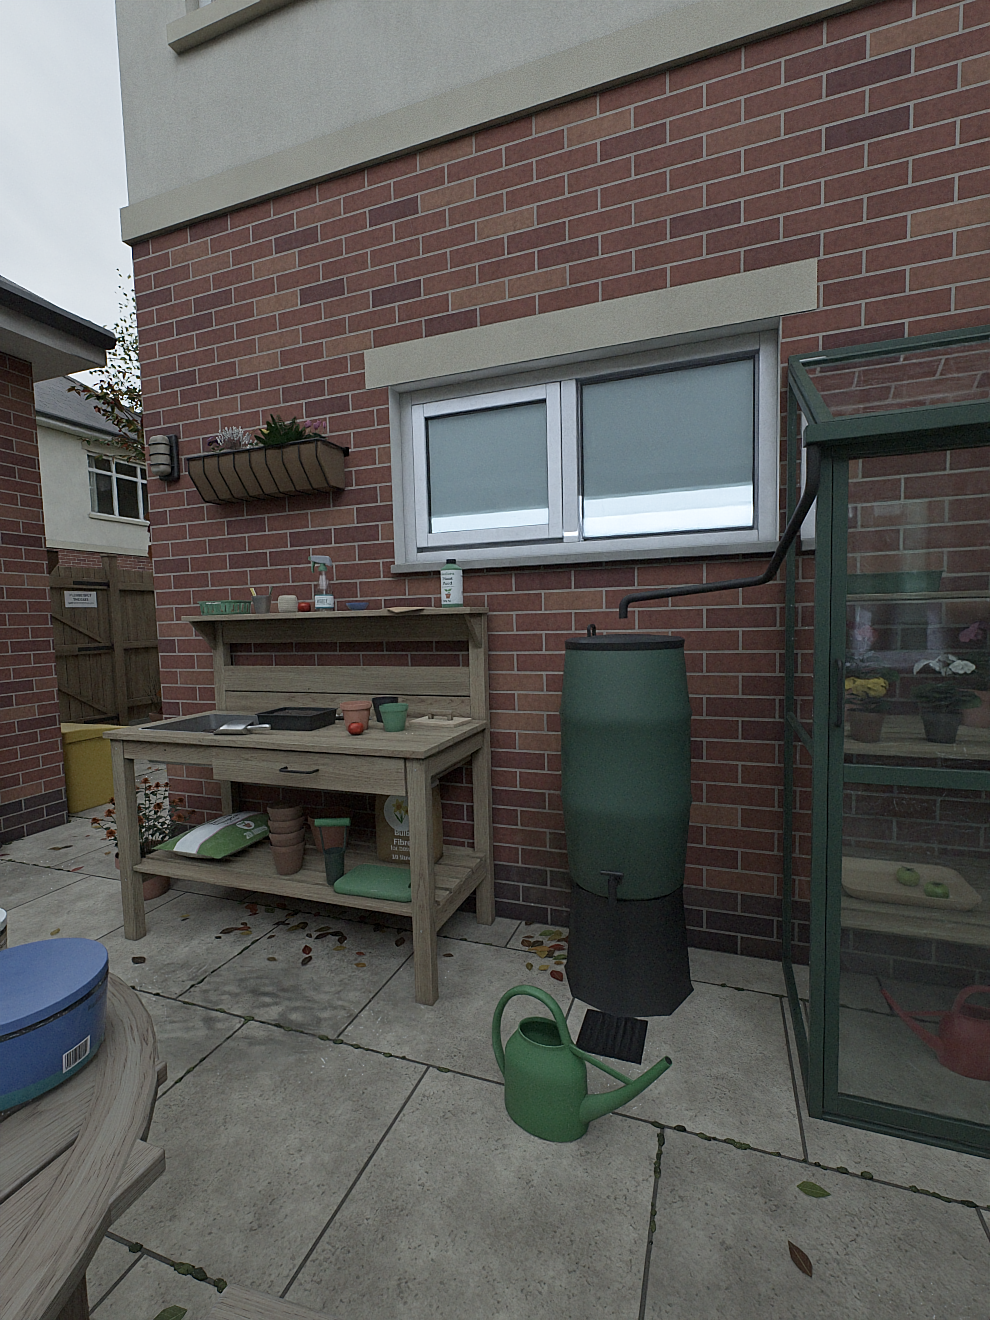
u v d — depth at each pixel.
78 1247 0.453
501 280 2.176
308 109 2.388
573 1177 1.272
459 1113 1.444
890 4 1.726
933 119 1.713
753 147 1.871
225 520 2.690
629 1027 1.724
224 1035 1.739
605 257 2.047
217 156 2.553
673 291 1.979
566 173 2.069
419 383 2.347
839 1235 1.141
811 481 1.270
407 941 2.222
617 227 2.026
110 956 2.172
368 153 2.287
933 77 1.705
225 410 2.643
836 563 1.304
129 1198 0.506
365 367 2.388
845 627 1.308
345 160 2.322
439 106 2.178
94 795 3.968
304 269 2.451
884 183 1.764
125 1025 0.703
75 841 3.351
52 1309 0.421
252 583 2.666
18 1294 0.421
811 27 1.795
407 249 2.291
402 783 1.808
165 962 2.124
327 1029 1.753
